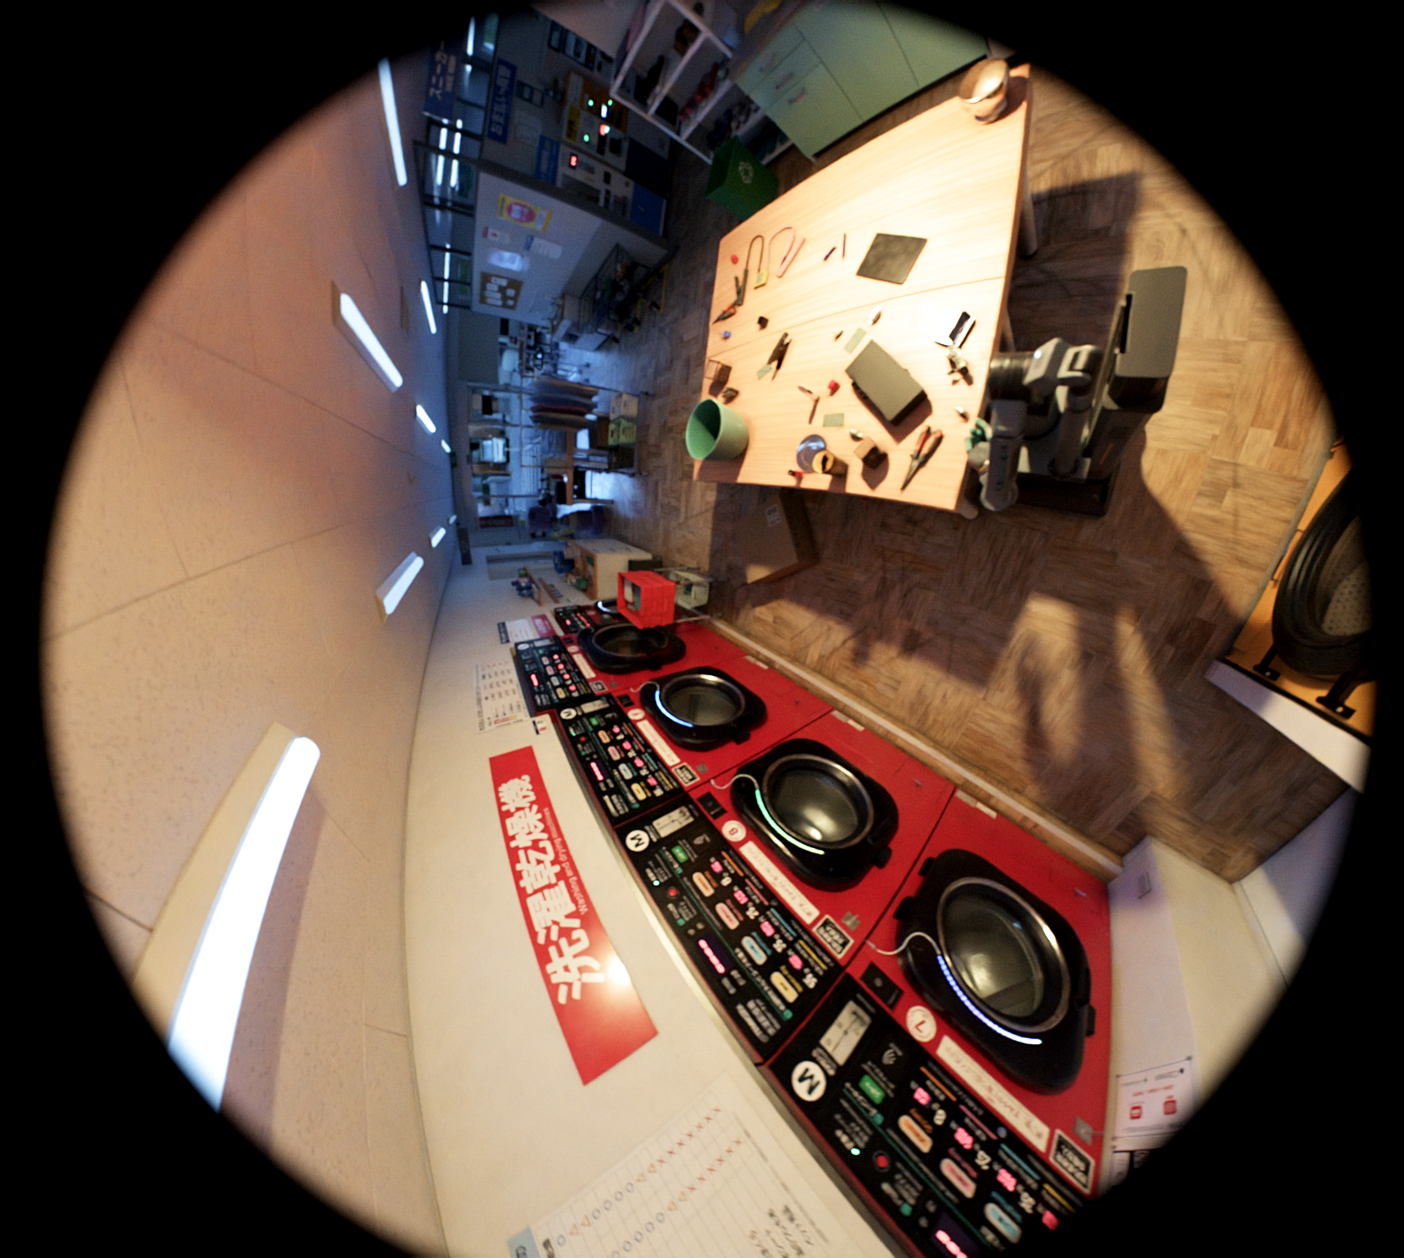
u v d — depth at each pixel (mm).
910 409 856
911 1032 597
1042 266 745
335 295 639
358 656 964
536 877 959
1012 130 330
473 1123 363
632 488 4188
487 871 938
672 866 1056
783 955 806
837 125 931
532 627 2815
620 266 2429
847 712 2090
